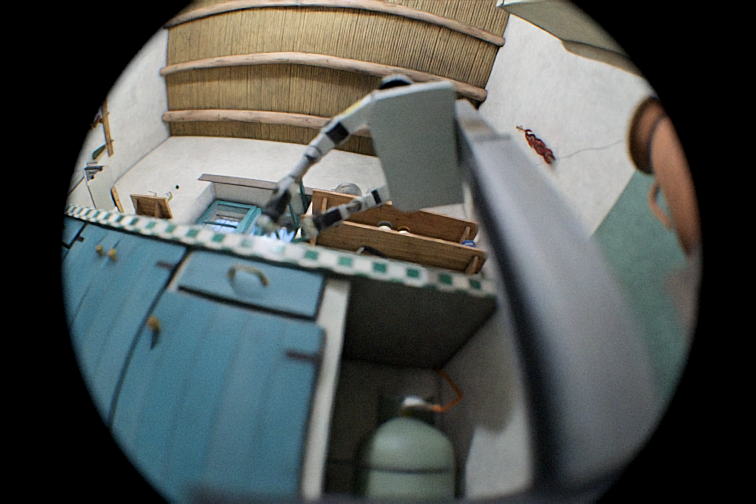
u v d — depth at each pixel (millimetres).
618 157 685
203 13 1330
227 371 500
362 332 984
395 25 1702
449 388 1052
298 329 612
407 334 976
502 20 1531
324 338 634
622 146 657
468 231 1792
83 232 598
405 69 1926
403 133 755
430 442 615
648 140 331
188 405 420
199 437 384
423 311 863
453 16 1588
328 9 1593
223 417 431
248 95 2161
